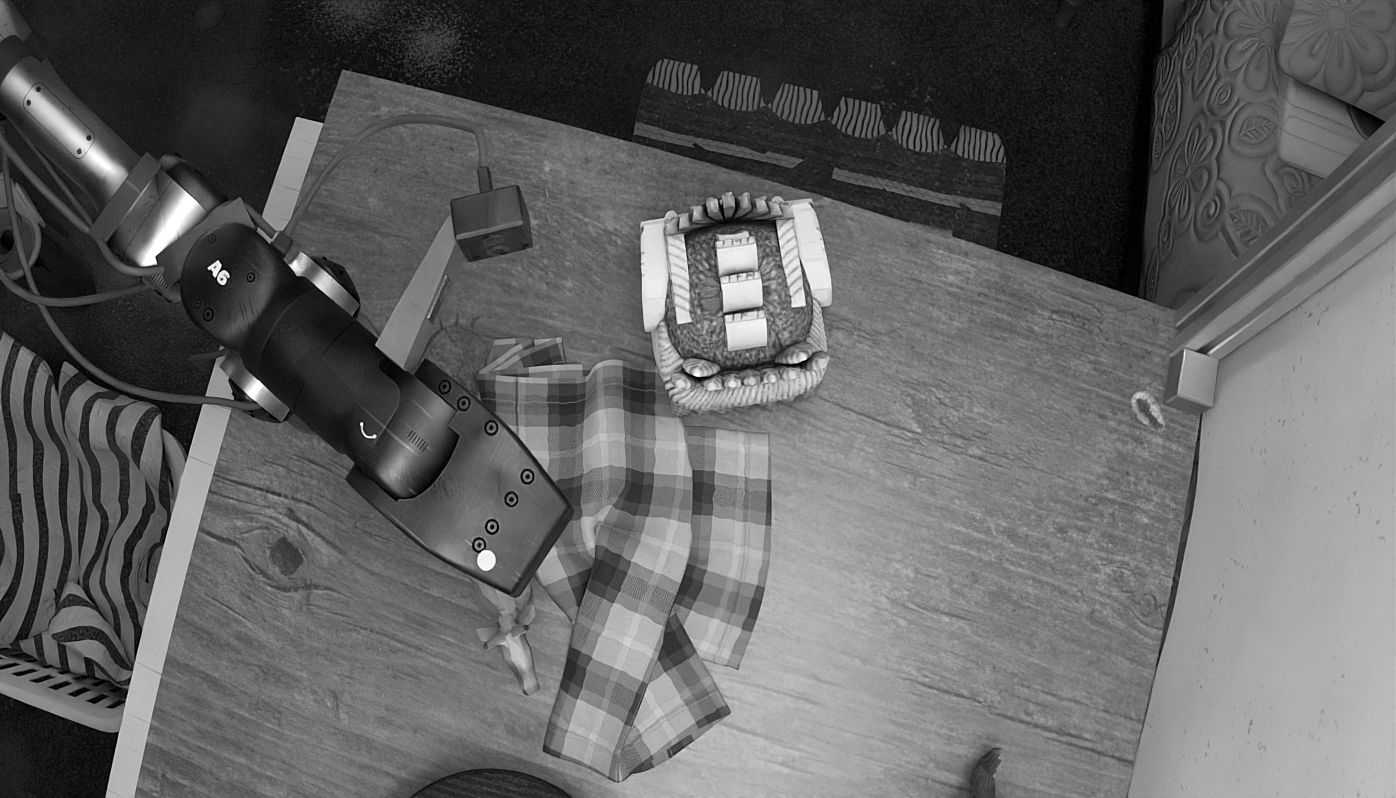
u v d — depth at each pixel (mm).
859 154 1856
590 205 1056
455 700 977
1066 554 989
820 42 1898
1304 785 641
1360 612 633
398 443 689
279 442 1021
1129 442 1006
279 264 715
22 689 1473
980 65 1887
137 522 1654
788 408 1018
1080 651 973
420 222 1056
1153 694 958
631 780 962
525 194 1059
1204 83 1350
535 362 1017
